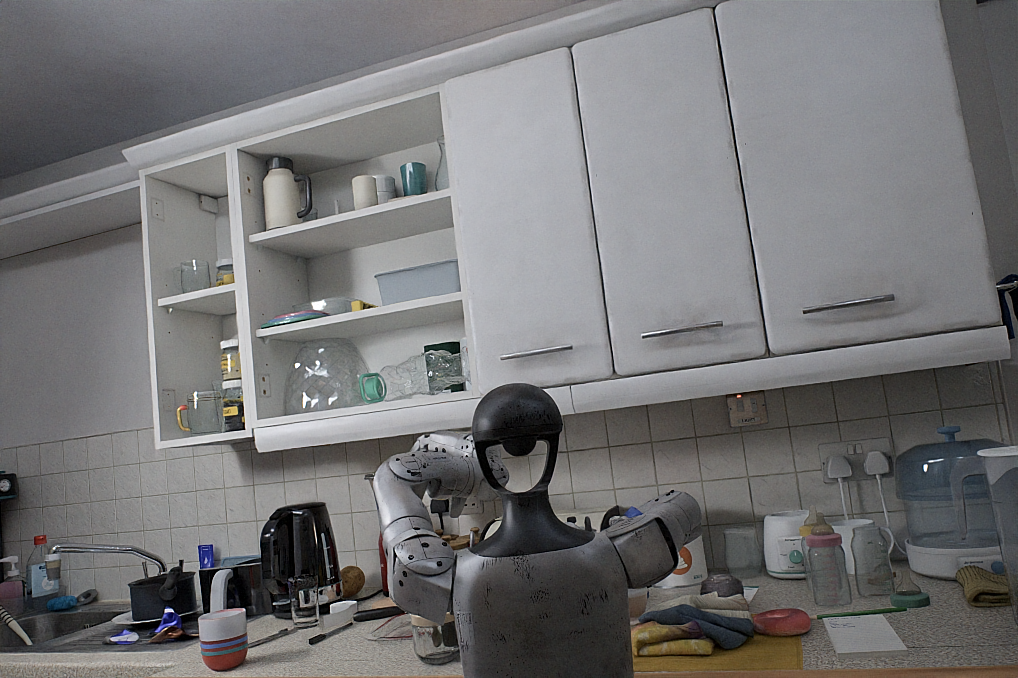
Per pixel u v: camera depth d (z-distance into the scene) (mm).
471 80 1732
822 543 1334
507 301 1664
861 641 1099
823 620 1229
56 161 2570
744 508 1757
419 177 2006
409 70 1755
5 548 2513
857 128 1453
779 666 1059
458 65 1729
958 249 1381
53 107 2203
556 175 1648
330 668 1321
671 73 1581
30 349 2550
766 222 1496
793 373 1463
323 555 1810
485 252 1689
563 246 1631
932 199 1401
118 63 2014
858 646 1079
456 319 2013
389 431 1744
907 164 1420
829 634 1151
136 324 2404
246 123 1908
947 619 1177
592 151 1625
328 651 1439
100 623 2153
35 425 2518
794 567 1557
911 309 1400
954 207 1388
